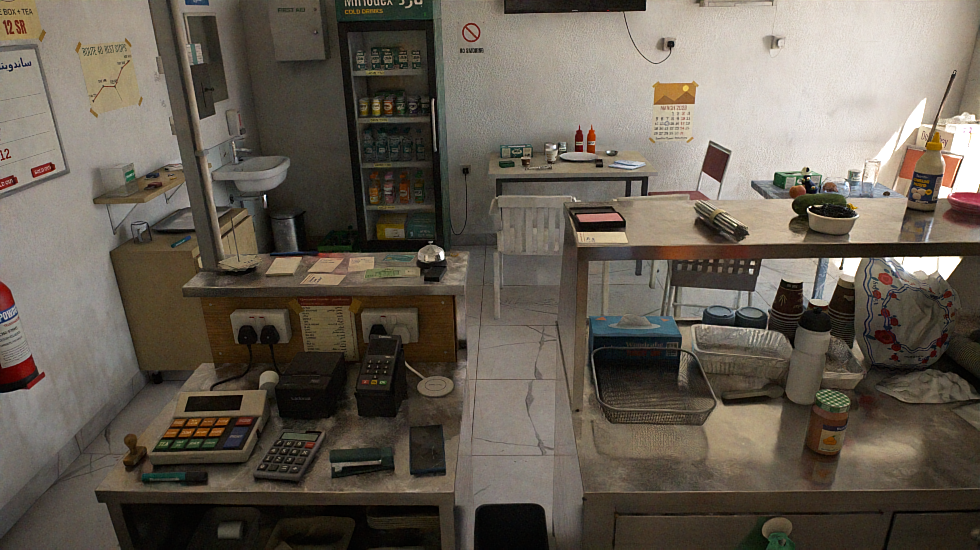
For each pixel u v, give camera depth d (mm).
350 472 1338
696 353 1658
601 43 4525
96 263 2880
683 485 1288
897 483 1275
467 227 5069
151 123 3345
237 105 4438
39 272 2520
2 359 2154
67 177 2690
